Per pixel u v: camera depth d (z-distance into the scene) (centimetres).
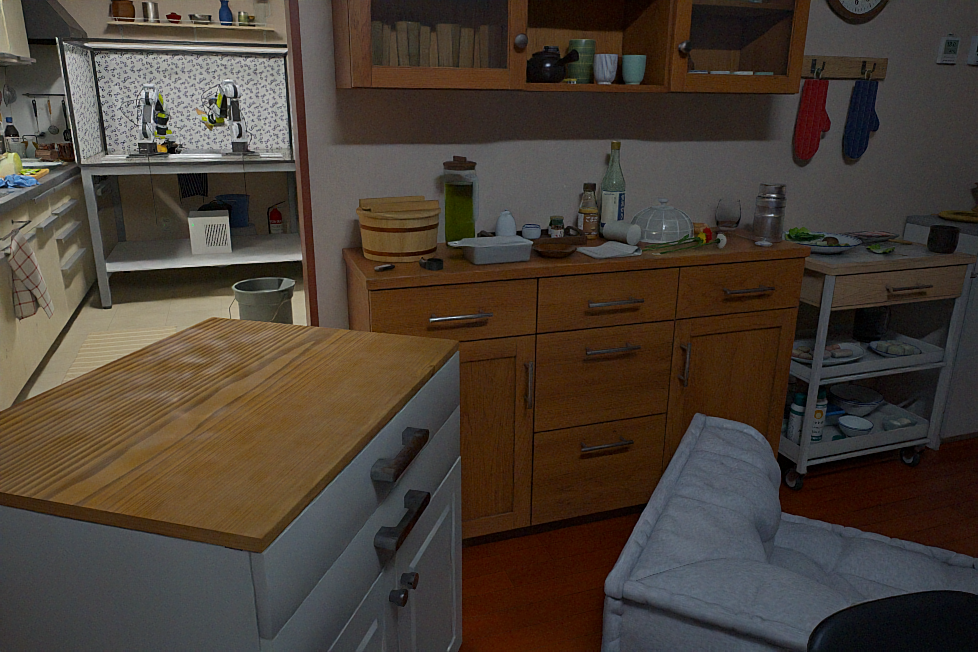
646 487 226.0
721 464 175.0
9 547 97.9
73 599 97.5
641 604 131.6
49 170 417.9
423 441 127.1
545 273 192.2
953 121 279.0
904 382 290.7
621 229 218.2
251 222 635.4
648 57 210.6
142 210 603.7
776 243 225.0
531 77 200.7
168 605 93.0
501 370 197.9
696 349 218.4
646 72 212.3
